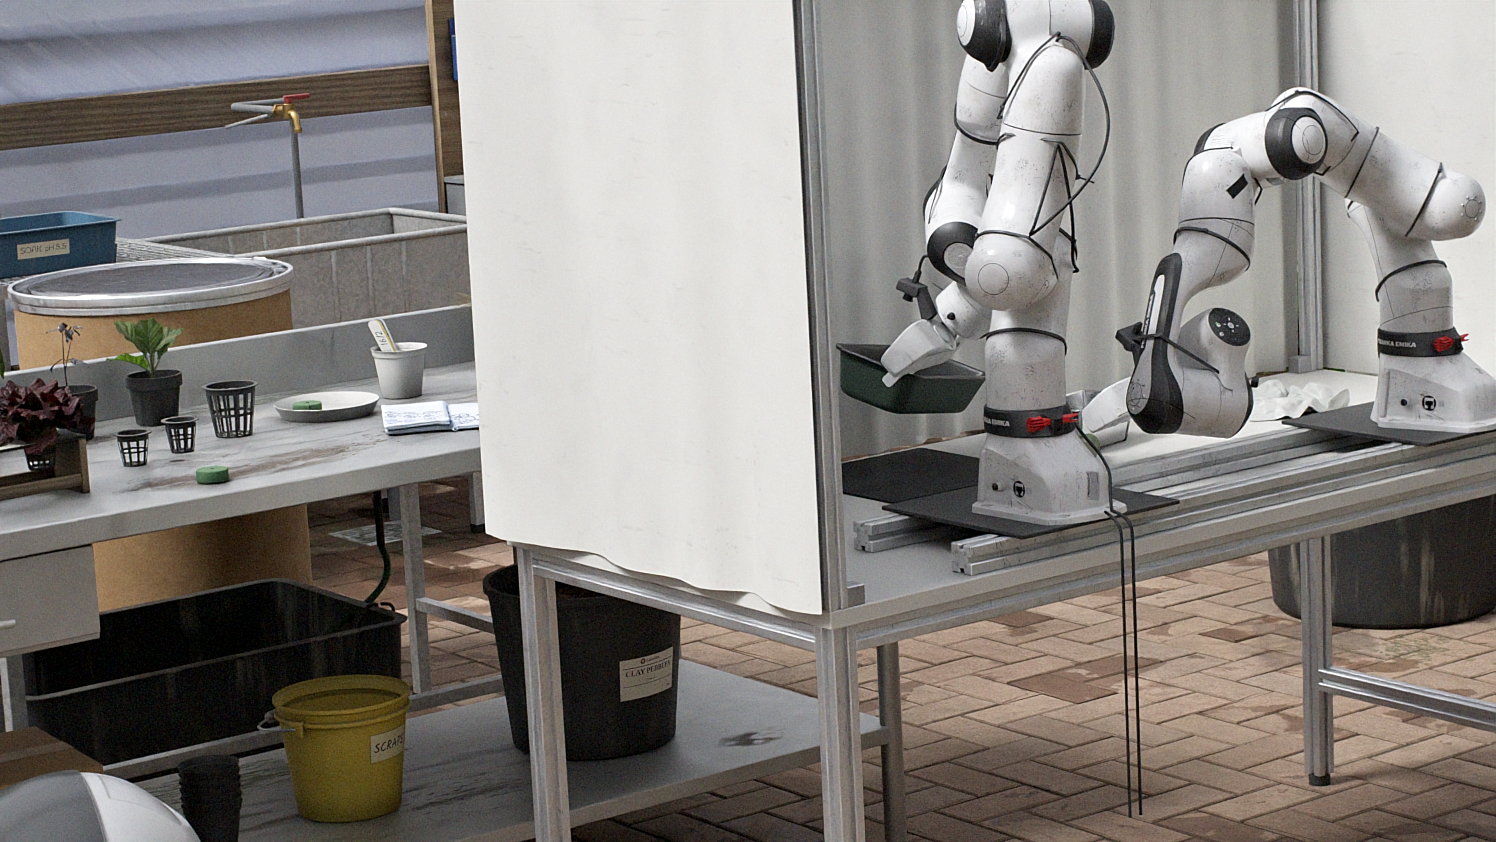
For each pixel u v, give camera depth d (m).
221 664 5.692
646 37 4.170
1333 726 6.134
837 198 5.006
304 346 5.411
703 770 5.207
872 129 5.033
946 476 4.869
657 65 4.153
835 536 4.072
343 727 4.967
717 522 4.209
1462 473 4.792
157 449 4.922
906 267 5.099
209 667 5.678
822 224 3.997
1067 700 6.408
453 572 7.814
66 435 4.595
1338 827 5.517
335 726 4.966
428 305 8.071
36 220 7.818
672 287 4.198
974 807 5.735
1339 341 5.637
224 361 5.323
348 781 5.001
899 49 5.039
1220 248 4.556
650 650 5.282
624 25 4.204
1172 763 5.939
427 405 5.089
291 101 8.157
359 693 5.170
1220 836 5.503
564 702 5.266
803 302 3.996
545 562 4.634
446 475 4.784
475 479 8.224
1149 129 5.398
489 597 5.336
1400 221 4.789
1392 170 4.753
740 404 4.154
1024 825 5.616
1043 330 4.376
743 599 4.221
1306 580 5.697
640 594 4.434
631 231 4.259
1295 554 6.889
